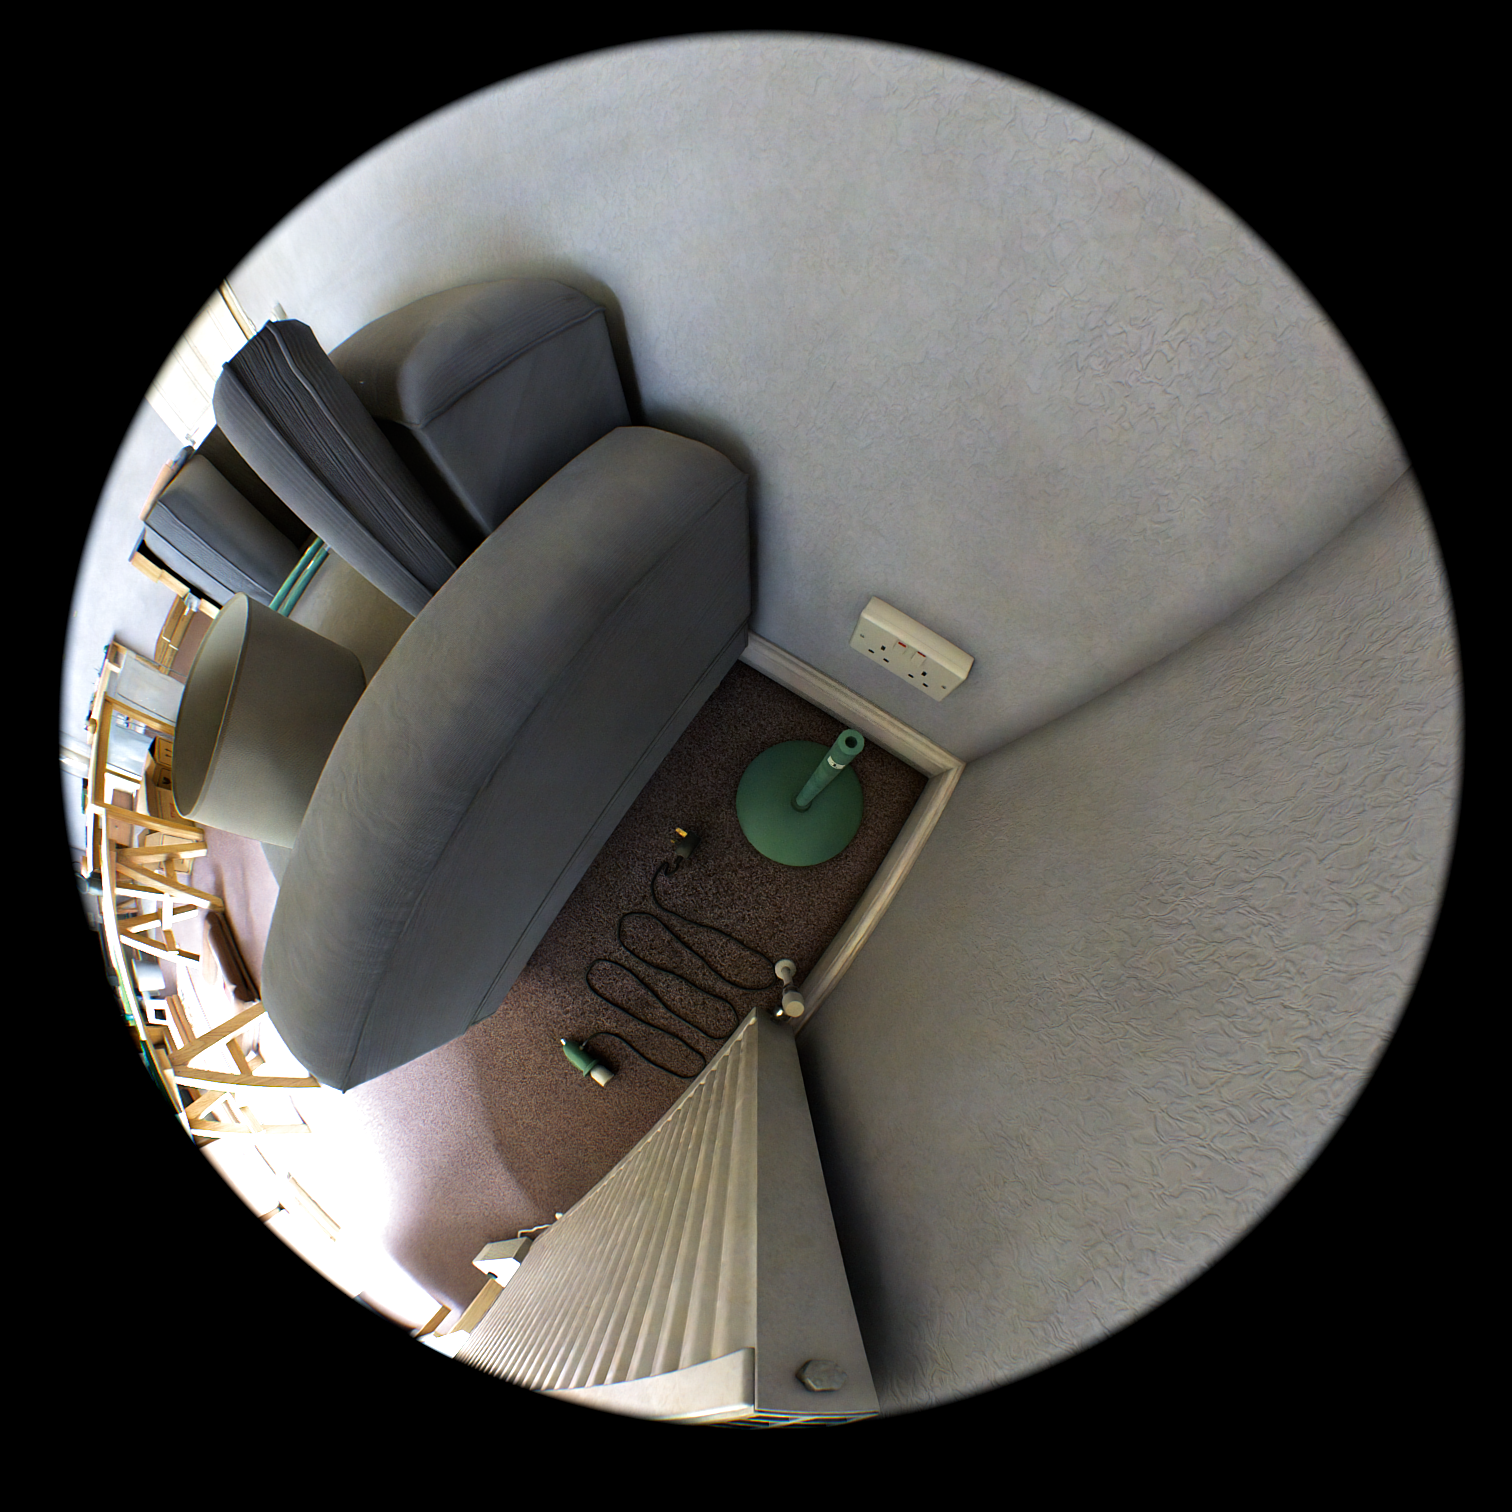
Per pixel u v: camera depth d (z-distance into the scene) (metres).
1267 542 0.122
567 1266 0.185
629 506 0.307
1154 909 0.168
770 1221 0.140
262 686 0.218
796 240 0.155
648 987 0.701
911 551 0.391
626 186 0.124
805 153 0.082
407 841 0.243
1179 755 0.209
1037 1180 0.099
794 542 0.488
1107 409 0.155
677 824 0.794
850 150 0.073
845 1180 0.215
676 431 0.409
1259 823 0.114
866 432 0.296
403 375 0.165
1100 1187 0.066
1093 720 0.360
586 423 0.338
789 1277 0.091
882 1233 0.136
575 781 0.441
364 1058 0.223
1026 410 0.196
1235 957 0.092
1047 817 0.360
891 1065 0.315
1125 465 0.177
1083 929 0.222
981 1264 0.069
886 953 0.523
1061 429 0.191
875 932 0.616
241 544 0.344
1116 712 0.321
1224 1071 0.059
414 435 0.215
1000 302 0.138
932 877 0.553
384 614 0.434
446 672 0.253
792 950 0.730
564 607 0.294
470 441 0.243
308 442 0.126
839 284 0.180
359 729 0.237
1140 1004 0.135
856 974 0.565
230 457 0.346
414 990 0.295
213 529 0.252
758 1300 0.070
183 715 0.180
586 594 0.304
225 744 0.173
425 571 0.300
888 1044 0.349
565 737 0.377
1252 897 0.100
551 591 0.286
